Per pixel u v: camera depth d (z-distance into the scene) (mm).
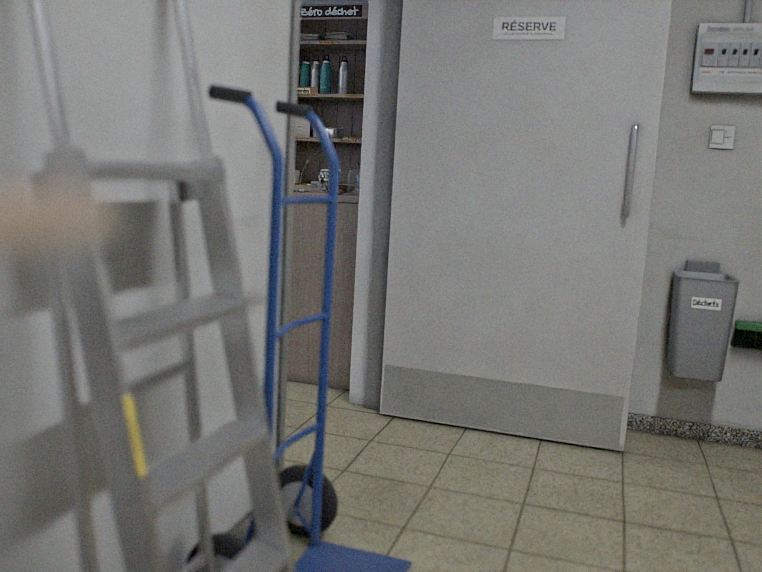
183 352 1393
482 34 2642
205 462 1204
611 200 2581
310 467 1863
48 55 985
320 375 1813
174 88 1417
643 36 2476
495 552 1925
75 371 1088
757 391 2787
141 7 1293
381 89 2886
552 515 2157
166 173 1158
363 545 1926
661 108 2761
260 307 1876
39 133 1093
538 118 2621
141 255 1370
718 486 2425
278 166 1438
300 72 4714
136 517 1038
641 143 2524
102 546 1338
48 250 1055
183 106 1453
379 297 2967
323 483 1905
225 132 1620
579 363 2691
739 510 2247
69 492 1237
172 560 1580
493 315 2768
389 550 1907
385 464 2473
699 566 1899
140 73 1311
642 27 2473
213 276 1380
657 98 2489
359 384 3084
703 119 2721
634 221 2566
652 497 2316
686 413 2880
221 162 1358
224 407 1742
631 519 2155
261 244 1846
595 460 2606
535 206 2666
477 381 2821
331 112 4814
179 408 1550
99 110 1217
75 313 1023
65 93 1136
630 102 2518
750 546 2019
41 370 1147
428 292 2835
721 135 2695
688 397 2870
